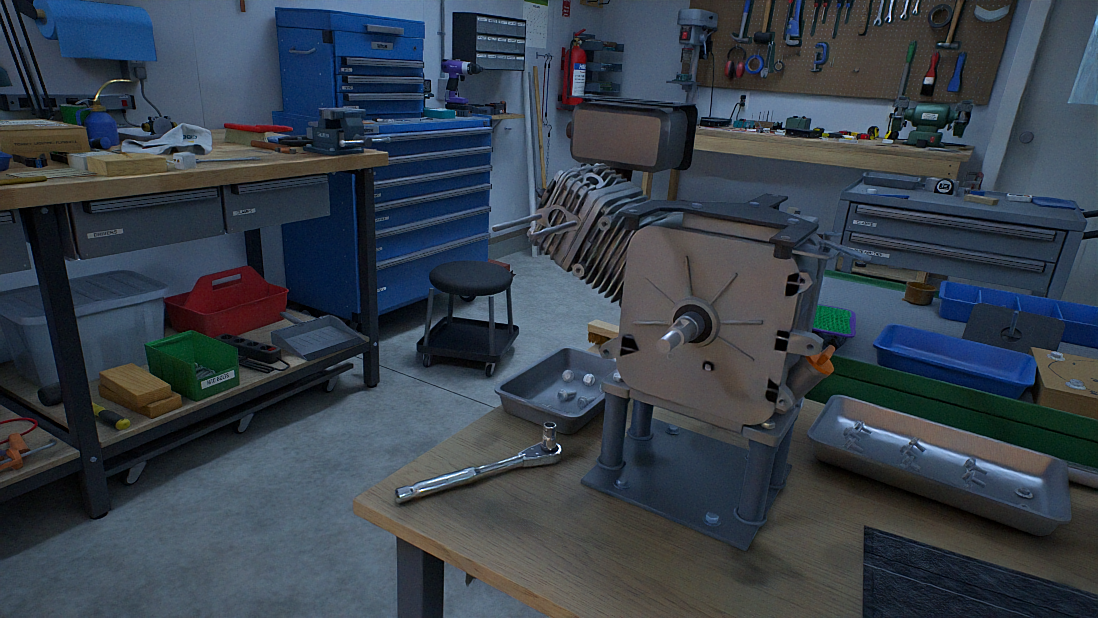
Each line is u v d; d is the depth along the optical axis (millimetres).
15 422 1885
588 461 799
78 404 1746
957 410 933
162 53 2431
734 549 670
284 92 2808
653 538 678
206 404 2049
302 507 1952
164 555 1749
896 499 769
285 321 2659
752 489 688
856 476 807
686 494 740
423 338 2891
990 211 2124
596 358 1001
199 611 1588
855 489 782
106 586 1647
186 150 2057
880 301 1293
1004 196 2477
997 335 1068
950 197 2404
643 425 836
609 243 696
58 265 1634
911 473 751
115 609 1584
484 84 3955
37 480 1715
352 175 2668
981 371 1003
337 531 1864
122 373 2018
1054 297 2098
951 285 1301
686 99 4475
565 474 771
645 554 655
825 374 640
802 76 4304
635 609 589
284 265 3063
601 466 778
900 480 767
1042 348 1035
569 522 692
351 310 2880
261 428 2334
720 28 4486
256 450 2208
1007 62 3786
